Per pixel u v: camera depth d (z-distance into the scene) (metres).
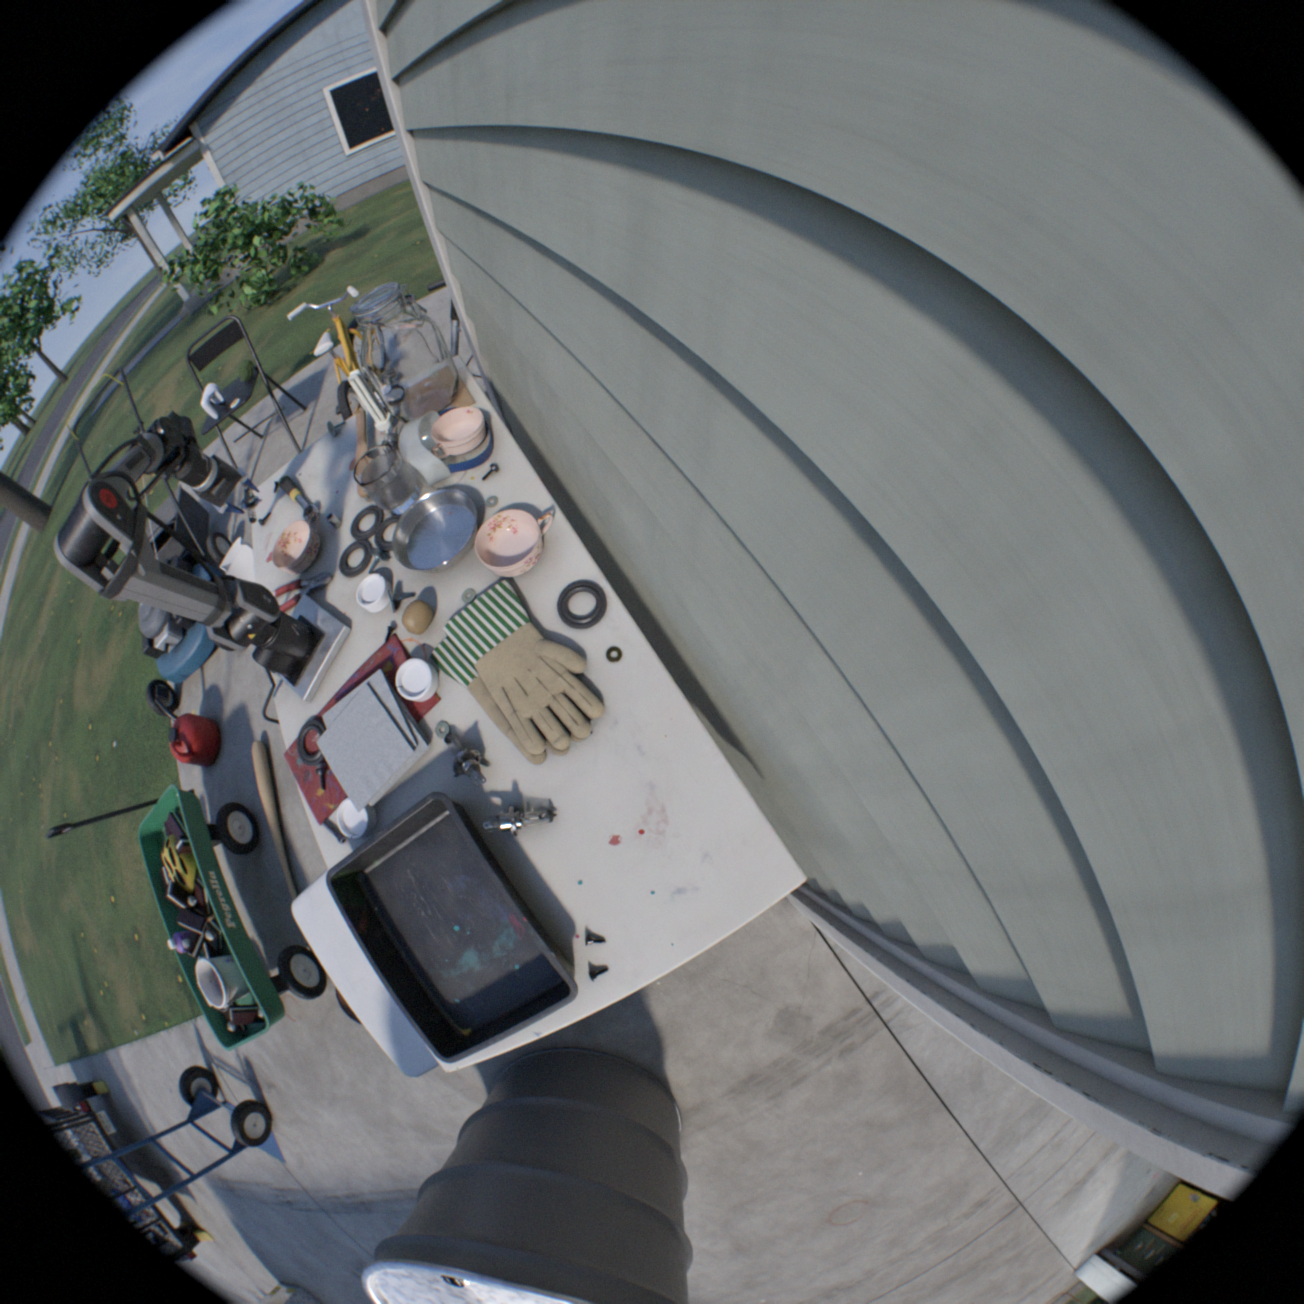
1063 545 0.108
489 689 0.554
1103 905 0.141
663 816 0.527
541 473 1.083
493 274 0.436
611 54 0.086
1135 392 0.058
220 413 1.231
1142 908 0.107
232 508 0.546
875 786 0.332
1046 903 0.181
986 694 0.180
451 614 0.606
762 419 0.224
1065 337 0.067
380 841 0.457
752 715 0.564
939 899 0.312
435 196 0.454
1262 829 0.052
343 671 0.576
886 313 0.118
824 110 0.067
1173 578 0.075
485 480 0.681
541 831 0.518
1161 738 0.092
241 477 0.520
